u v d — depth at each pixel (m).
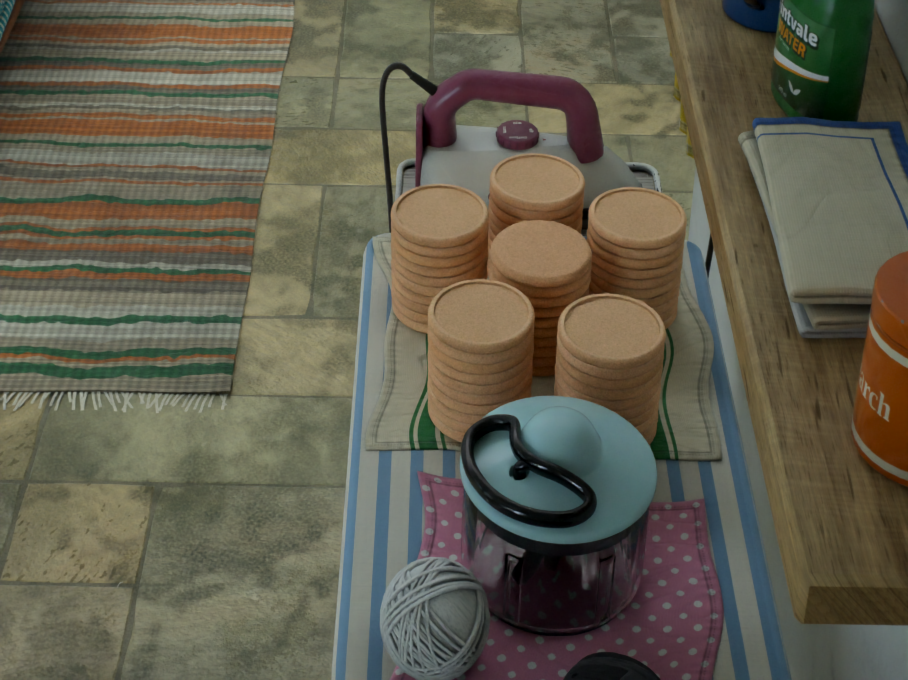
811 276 0.970
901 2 1.262
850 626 1.389
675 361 1.645
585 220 1.874
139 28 4.230
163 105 3.924
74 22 4.249
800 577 0.830
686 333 1.682
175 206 3.580
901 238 0.999
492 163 1.834
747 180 1.117
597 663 1.230
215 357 3.163
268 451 2.968
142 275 3.374
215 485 2.897
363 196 3.637
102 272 3.380
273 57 4.118
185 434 2.999
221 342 3.201
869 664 1.327
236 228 3.516
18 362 3.142
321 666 2.574
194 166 3.711
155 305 3.295
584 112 1.825
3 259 3.412
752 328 0.986
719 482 1.507
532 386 1.610
